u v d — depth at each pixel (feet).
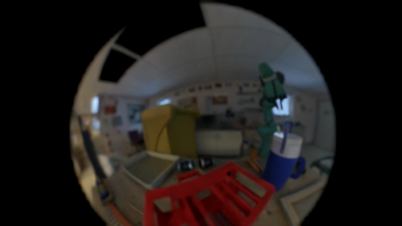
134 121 7.182
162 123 2.489
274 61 2.181
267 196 0.281
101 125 3.073
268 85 0.860
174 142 3.106
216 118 6.849
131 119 6.738
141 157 1.754
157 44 1.594
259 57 2.380
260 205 0.244
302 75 1.772
